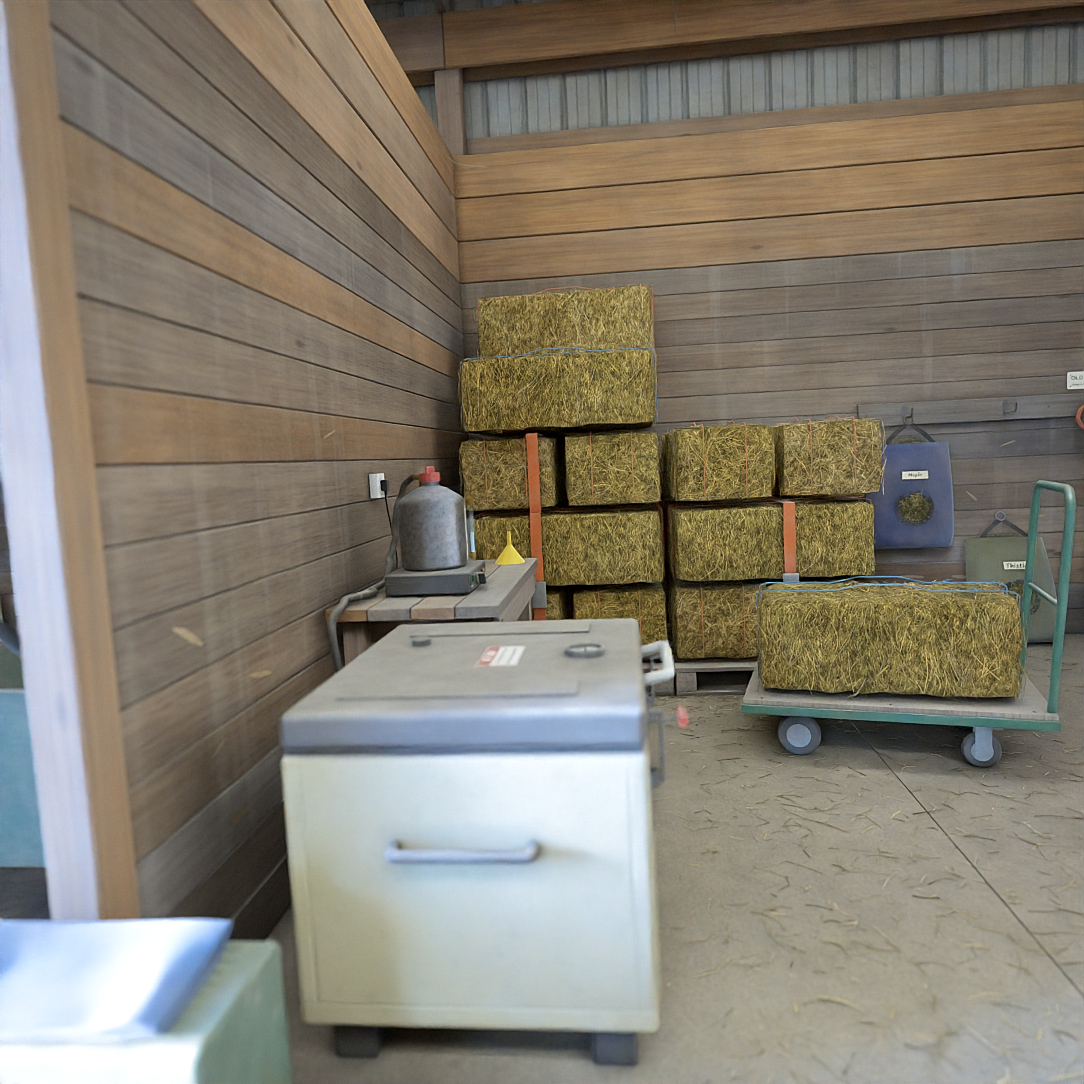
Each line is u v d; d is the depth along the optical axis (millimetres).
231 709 1809
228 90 1906
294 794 1436
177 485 1626
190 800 1628
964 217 4347
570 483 3749
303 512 2267
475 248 4622
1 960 1166
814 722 2897
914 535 4365
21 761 1787
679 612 3748
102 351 1407
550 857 1400
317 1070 1508
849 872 2111
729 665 3698
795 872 2125
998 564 4334
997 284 4362
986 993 1627
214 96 1838
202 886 1662
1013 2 4219
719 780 2740
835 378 4495
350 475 2656
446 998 1446
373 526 2874
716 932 1878
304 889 1452
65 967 1152
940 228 4364
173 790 1570
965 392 4434
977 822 2351
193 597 1668
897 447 4376
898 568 4563
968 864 2122
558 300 4078
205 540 1724
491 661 1726
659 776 1510
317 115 2482
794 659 2874
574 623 2056
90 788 1292
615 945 1404
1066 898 1945
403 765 1410
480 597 2410
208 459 1750
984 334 4394
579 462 3724
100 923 1239
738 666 3673
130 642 1452
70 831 1298
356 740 1414
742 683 3858
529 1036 1569
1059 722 2573
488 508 3787
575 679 1538
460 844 1414
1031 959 1725
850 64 4543
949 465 4368
